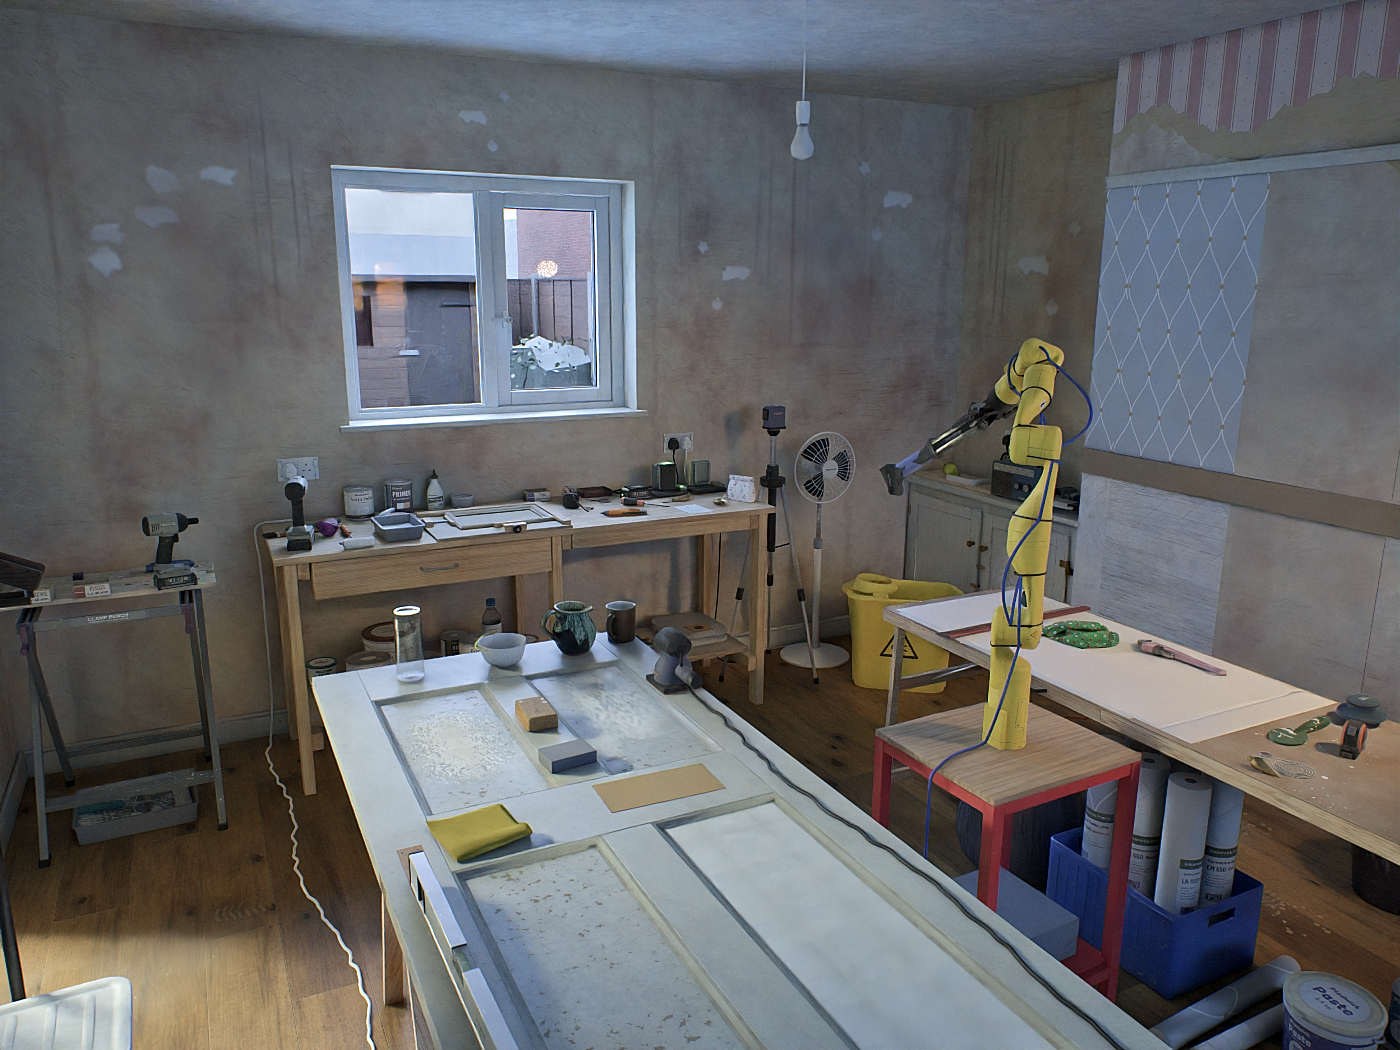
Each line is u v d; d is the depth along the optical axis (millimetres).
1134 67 3789
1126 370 3954
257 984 2617
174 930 2833
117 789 3289
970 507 4862
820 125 4619
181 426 3707
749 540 4541
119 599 3732
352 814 3456
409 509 3995
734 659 4423
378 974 2658
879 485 5182
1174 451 3797
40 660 3657
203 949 2753
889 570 5324
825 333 4855
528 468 4330
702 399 4633
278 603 3886
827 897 1633
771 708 4341
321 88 3688
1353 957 2747
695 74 4211
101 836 3273
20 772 3583
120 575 3451
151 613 3175
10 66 3277
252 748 3941
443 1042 1303
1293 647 3454
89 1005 1992
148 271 3563
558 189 4286
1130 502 3998
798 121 2581
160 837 3307
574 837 1786
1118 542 4070
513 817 1852
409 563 3573
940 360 5194
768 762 2057
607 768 2062
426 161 3899
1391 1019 2395
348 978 2642
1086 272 4459
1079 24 3373
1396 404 3084
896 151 4826
